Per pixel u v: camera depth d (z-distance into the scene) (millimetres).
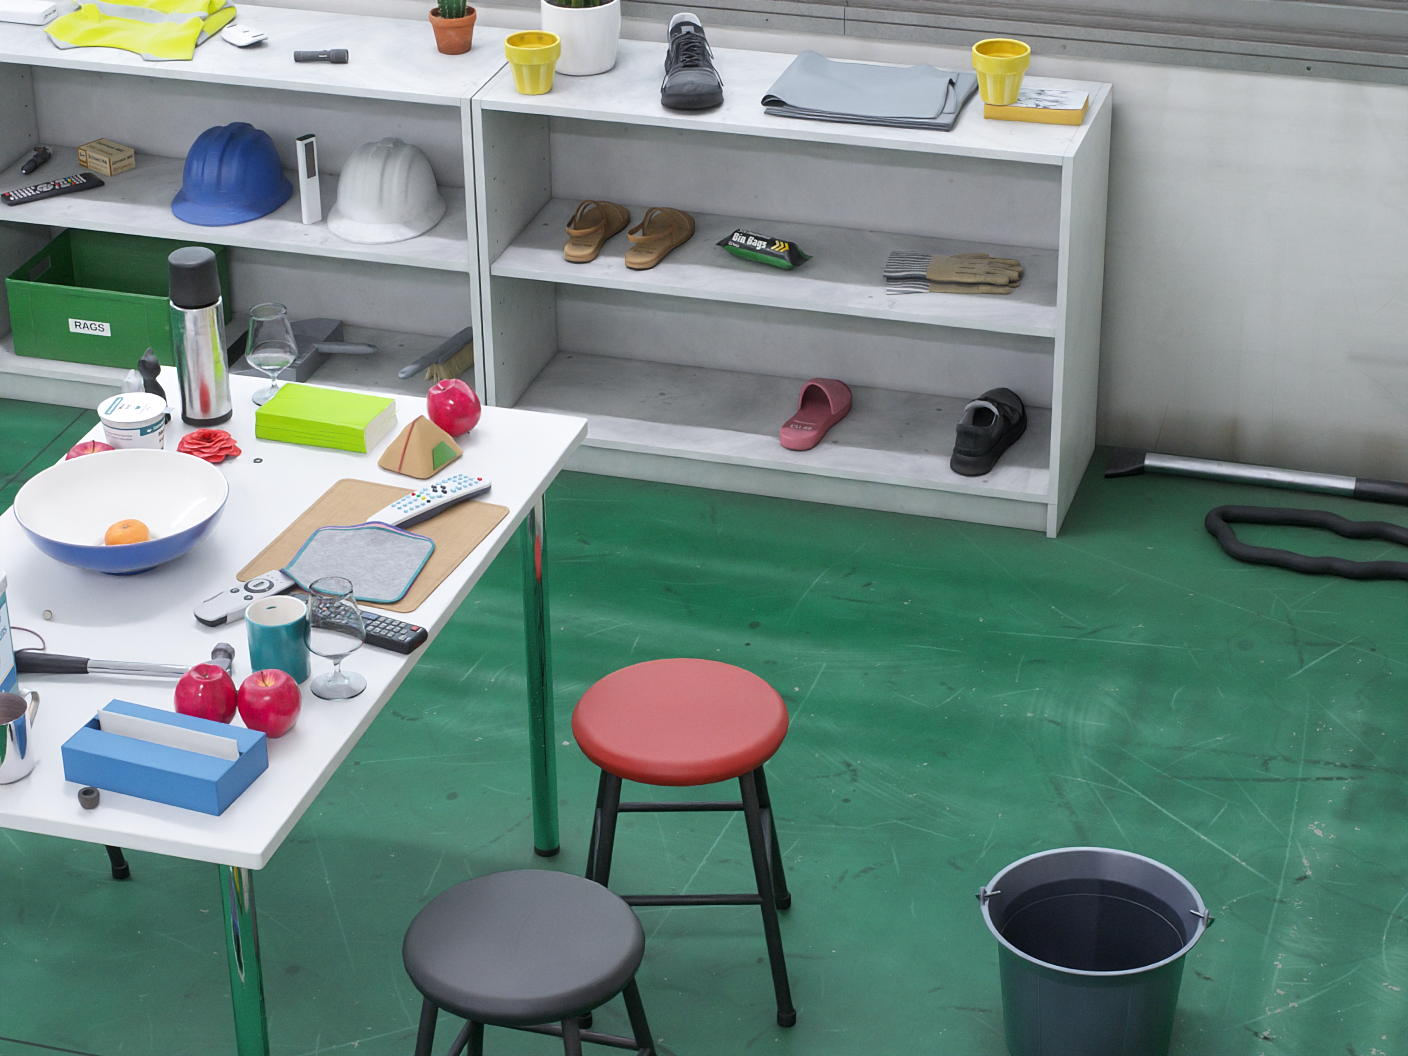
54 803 3845
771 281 5959
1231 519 5985
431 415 4661
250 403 4808
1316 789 5186
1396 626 5645
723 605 5744
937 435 6136
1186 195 5990
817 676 5521
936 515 6025
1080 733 5346
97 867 5036
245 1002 3930
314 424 4659
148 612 4252
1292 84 5829
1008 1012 4545
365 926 4886
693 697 4600
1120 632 5640
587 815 5148
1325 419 6119
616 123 6222
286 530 4444
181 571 4350
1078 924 4671
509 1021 3976
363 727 4016
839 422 6191
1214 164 5945
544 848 5038
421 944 4078
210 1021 4680
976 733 5351
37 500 4389
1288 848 5038
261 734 3882
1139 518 6014
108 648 4169
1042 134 5682
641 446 6122
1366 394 6070
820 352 6325
